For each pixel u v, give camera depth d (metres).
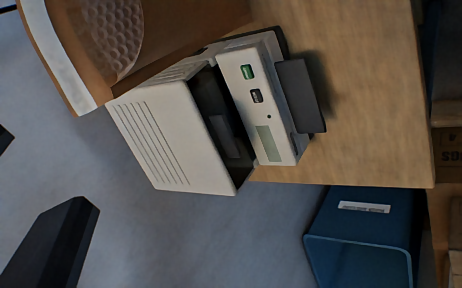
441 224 1.080
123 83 0.328
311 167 0.628
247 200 1.003
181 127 0.475
